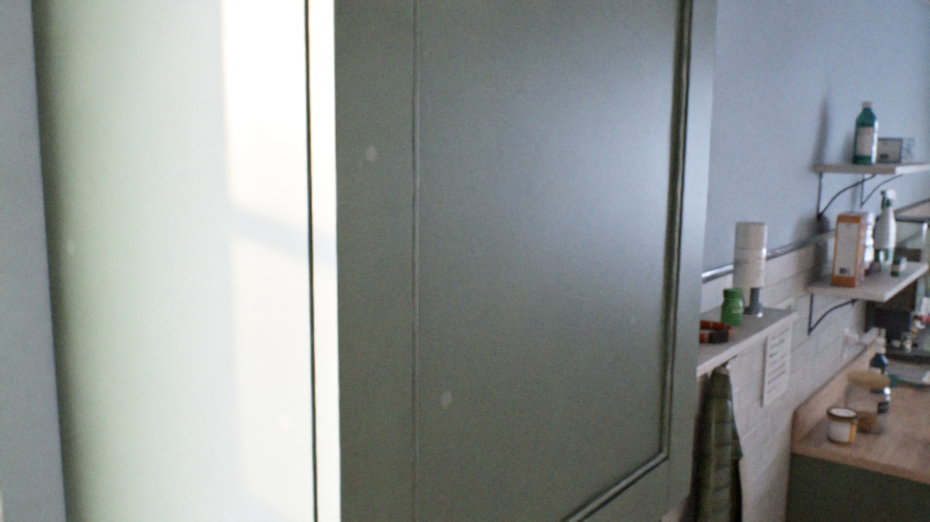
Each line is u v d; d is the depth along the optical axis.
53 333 0.644
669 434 0.831
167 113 0.511
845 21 2.488
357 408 0.457
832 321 2.747
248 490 0.503
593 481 0.718
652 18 0.717
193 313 0.518
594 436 0.711
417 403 0.503
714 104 1.709
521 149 0.575
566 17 0.604
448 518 0.550
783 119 2.093
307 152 0.436
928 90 3.818
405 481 0.497
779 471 2.412
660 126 0.753
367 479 0.470
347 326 0.444
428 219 0.502
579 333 0.670
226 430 0.510
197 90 0.489
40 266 0.636
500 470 0.596
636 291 0.748
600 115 0.660
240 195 0.474
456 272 0.530
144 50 0.519
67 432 0.648
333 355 0.443
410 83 0.464
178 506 0.556
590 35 0.635
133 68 0.529
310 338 0.451
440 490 0.540
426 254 0.504
